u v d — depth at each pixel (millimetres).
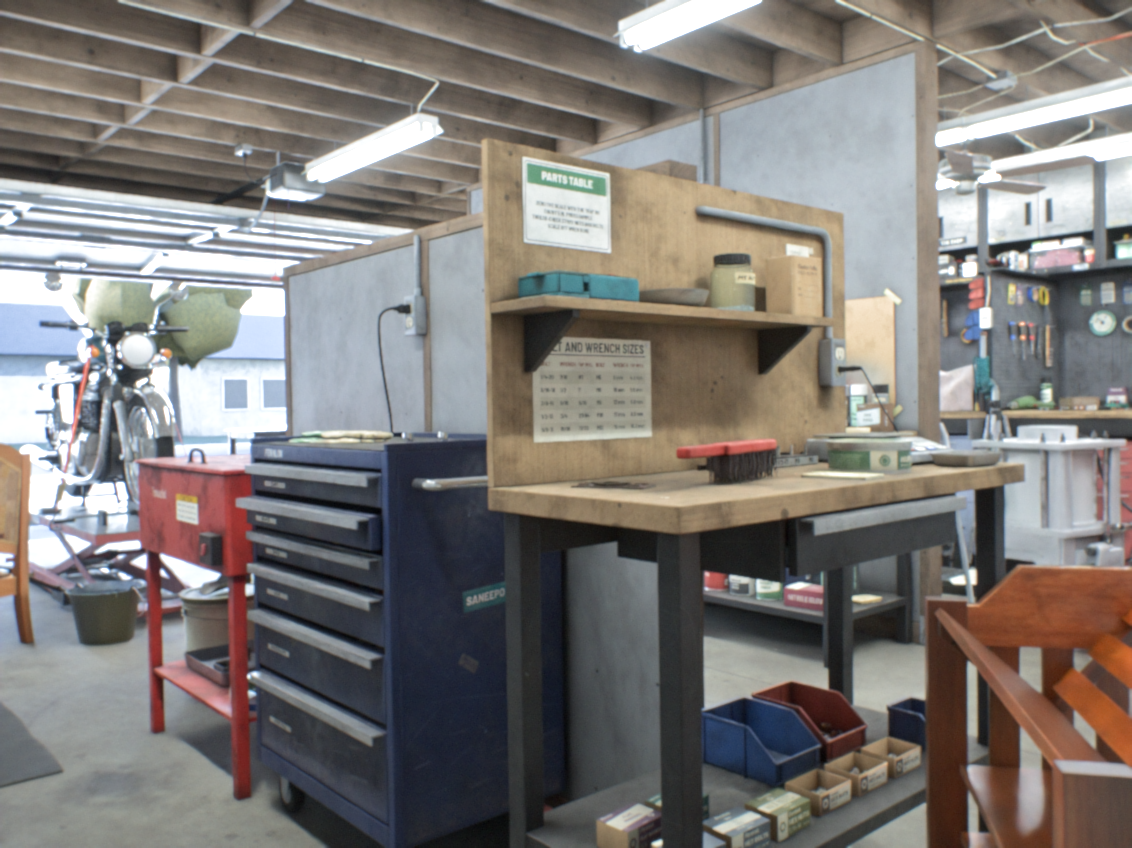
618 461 1823
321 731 2180
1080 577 1386
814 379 2242
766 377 2122
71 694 3482
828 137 4276
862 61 4133
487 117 4947
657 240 1891
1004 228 6116
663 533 1368
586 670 2211
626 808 1626
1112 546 3884
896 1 3748
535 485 1665
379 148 4830
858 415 3944
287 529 2234
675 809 1364
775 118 4494
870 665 3685
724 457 1615
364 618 2011
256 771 2715
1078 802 767
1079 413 5208
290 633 2223
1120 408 5517
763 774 1826
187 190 6732
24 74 4269
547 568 2200
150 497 2950
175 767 2756
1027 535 3938
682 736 1352
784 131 4457
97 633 4191
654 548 1709
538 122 5171
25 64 4272
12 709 3318
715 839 1506
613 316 1715
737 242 2054
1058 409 5627
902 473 1791
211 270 8047
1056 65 4732
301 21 3841
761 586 3976
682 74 4729
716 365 2010
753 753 1843
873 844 2209
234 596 2502
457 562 2036
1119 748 1138
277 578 2271
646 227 1871
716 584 4178
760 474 1826
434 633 1998
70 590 4295
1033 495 3963
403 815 1953
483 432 2499
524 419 1673
